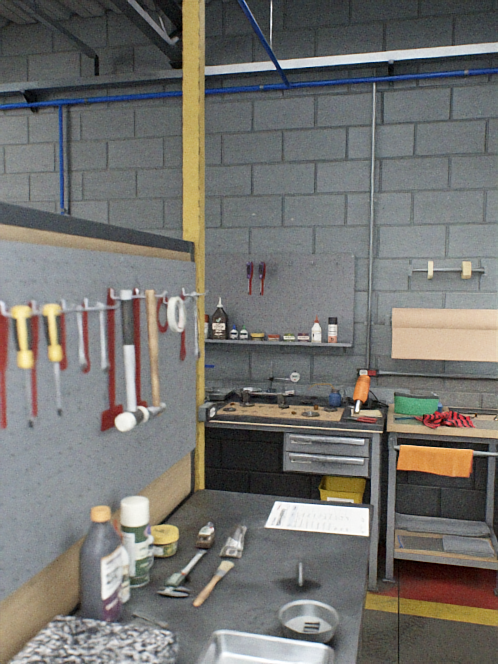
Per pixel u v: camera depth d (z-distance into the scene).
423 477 3.737
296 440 3.228
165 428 1.760
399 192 3.641
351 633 1.231
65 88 4.009
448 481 3.703
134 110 4.006
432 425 3.139
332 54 3.669
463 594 3.153
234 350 3.970
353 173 3.695
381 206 3.669
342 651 1.170
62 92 4.118
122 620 1.272
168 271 1.750
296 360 3.871
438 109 3.549
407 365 3.706
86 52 3.802
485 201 3.529
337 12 3.643
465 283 3.588
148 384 1.631
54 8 3.894
